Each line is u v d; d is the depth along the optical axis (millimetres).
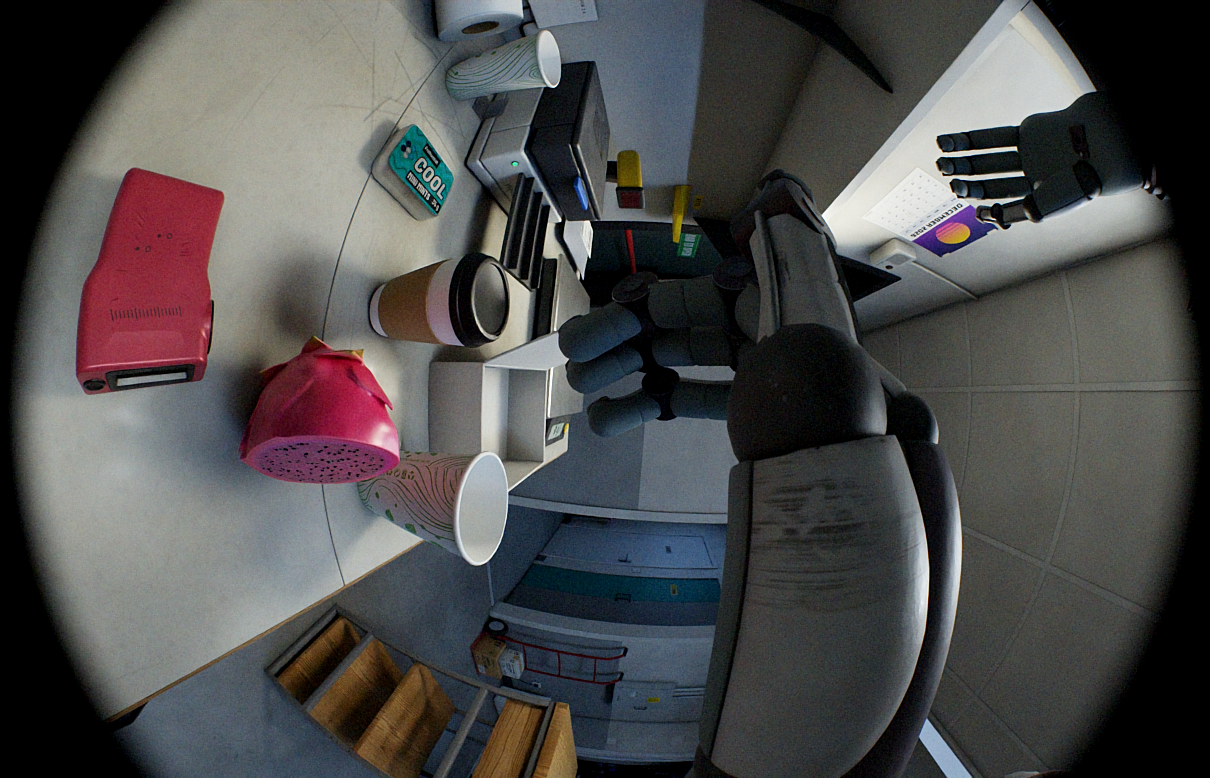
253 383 95
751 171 544
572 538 4212
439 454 207
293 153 72
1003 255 289
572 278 652
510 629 2198
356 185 141
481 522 236
